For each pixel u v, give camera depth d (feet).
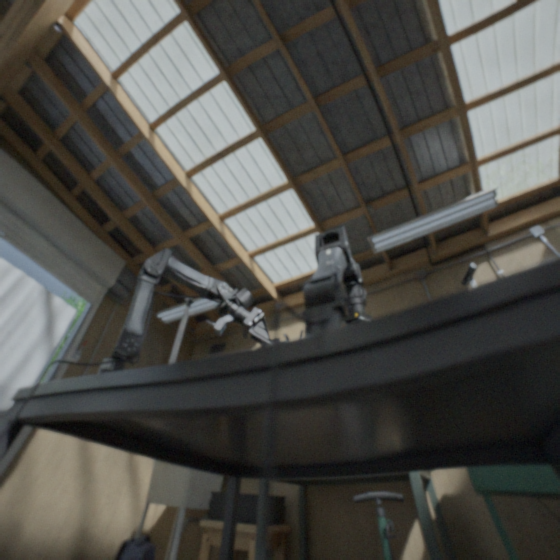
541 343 0.776
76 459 7.201
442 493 5.536
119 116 8.403
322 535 6.039
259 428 2.038
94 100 7.960
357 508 6.092
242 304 3.349
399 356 0.990
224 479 8.183
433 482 5.604
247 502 6.061
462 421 1.961
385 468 3.217
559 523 4.616
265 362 1.230
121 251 11.659
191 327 14.047
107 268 10.228
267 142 8.106
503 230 8.959
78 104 8.001
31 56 6.949
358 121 8.080
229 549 3.361
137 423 2.319
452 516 5.234
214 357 1.395
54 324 6.846
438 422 1.948
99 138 8.461
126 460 8.366
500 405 1.700
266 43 6.872
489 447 2.811
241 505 6.076
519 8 5.781
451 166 8.581
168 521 8.004
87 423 2.539
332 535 5.952
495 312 0.904
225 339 12.931
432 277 9.710
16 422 2.076
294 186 8.888
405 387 0.989
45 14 5.745
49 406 1.864
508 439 2.506
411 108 7.670
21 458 6.287
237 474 4.029
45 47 7.038
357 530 5.802
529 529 4.711
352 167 8.970
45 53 7.134
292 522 6.509
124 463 8.270
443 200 9.341
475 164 7.848
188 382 1.396
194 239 11.248
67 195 10.019
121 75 7.490
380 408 1.635
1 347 5.631
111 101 8.105
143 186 9.732
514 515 4.877
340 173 9.131
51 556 6.205
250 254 11.297
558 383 1.420
